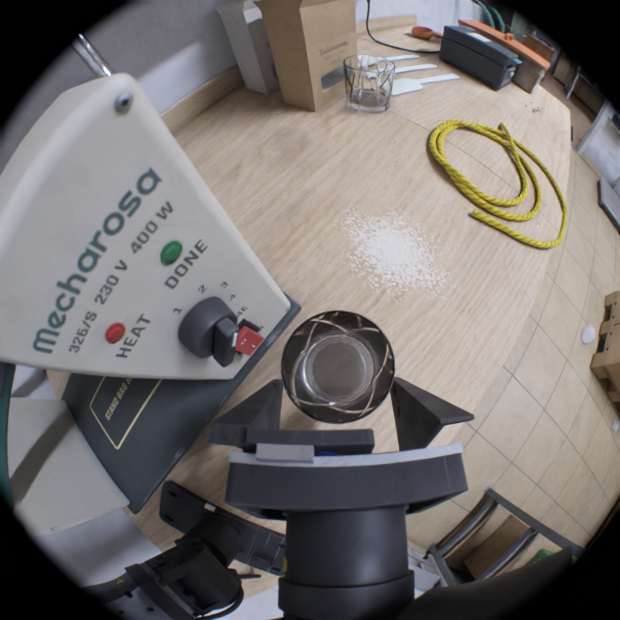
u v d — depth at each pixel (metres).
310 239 0.321
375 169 0.337
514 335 0.268
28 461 0.128
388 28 0.495
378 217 0.319
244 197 0.347
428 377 0.271
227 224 0.117
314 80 0.316
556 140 0.334
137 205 0.069
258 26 0.249
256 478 0.091
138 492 0.243
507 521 0.748
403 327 0.287
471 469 0.978
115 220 0.065
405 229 0.311
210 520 0.233
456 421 0.105
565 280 1.112
